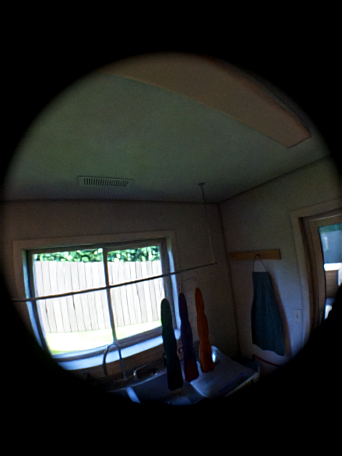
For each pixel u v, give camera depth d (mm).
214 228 1842
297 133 596
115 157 752
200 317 1014
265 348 1337
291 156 928
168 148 744
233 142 750
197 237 1699
